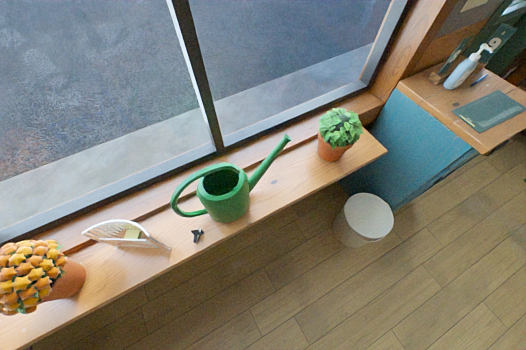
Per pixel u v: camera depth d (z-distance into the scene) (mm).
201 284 1536
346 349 1352
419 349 1349
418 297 1485
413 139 1109
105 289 771
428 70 1082
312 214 1779
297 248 1650
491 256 1610
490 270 1564
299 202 1832
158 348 1363
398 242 1665
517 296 1483
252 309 1460
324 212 1787
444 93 1002
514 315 1430
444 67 983
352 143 882
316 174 991
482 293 1494
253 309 1460
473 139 880
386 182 1400
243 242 1675
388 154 1289
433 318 1426
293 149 1060
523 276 1543
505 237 1676
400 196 1347
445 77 1015
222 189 949
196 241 837
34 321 726
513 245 1646
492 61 1785
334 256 1619
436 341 1367
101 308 1470
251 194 945
